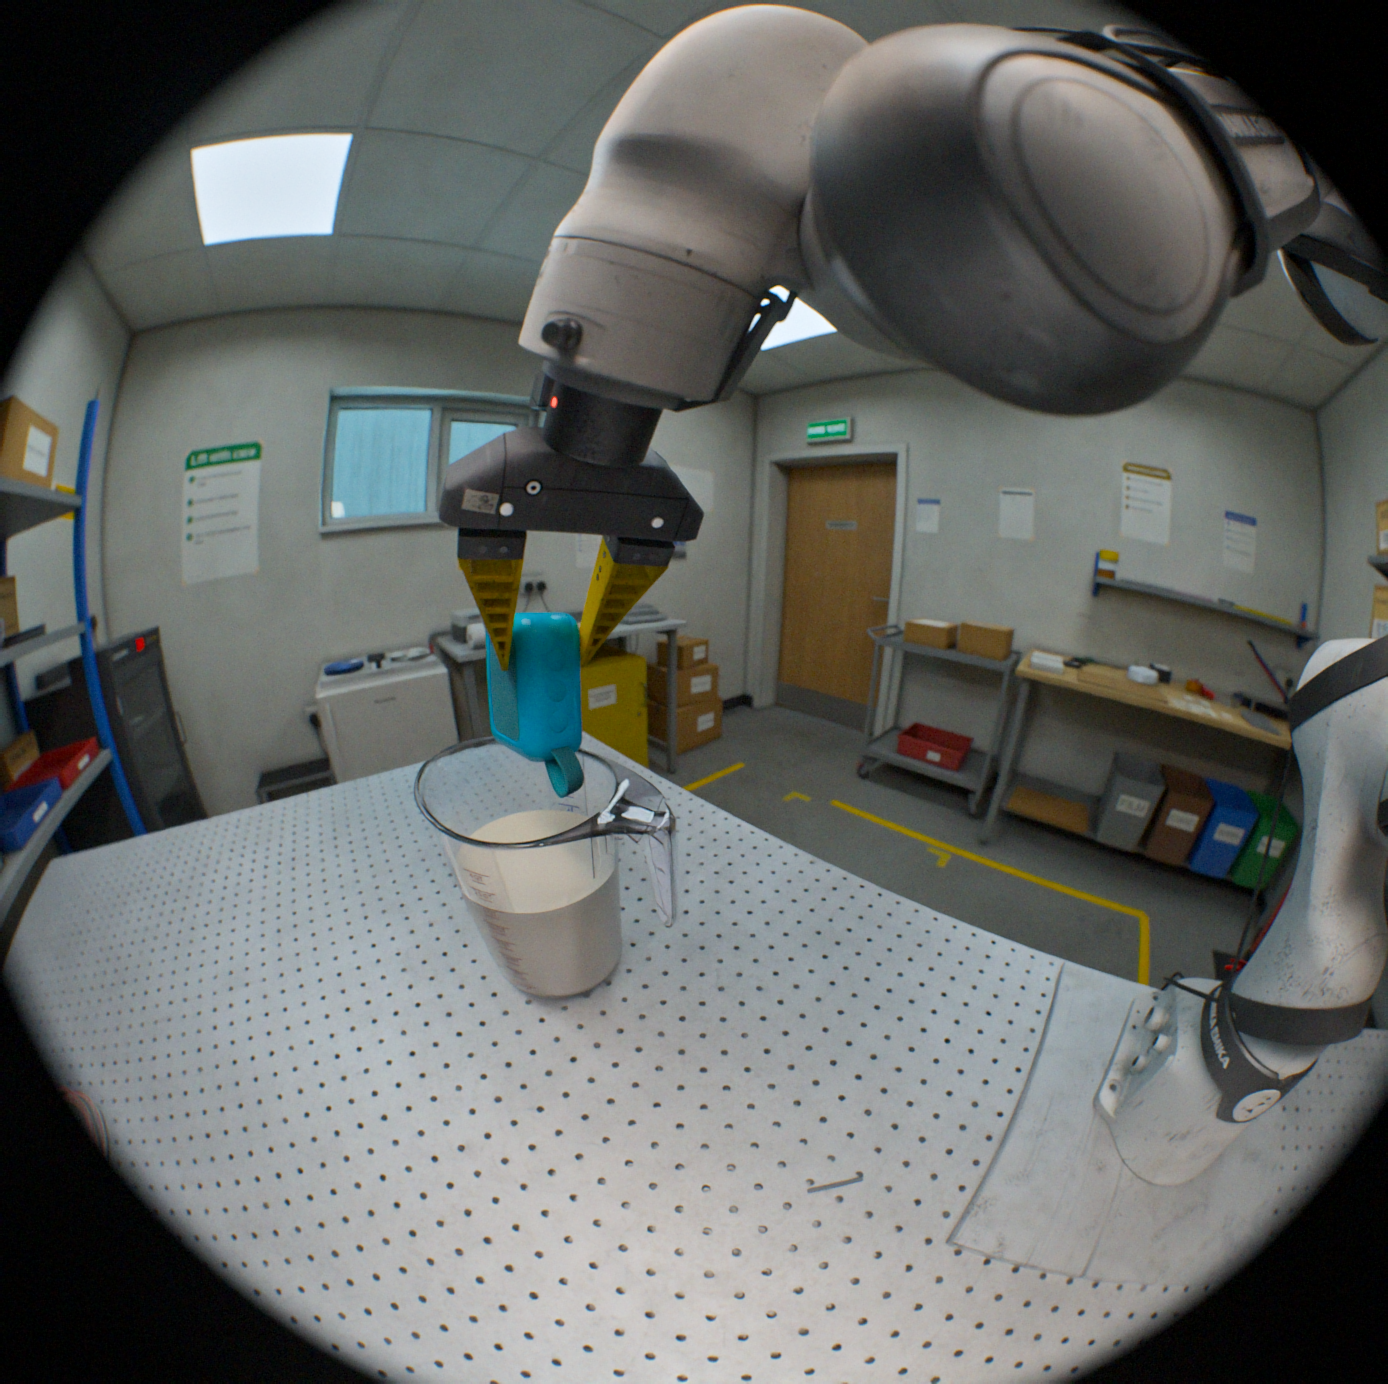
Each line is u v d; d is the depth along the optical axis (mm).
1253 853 938
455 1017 278
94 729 340
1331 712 89
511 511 168
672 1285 90
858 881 510
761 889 499
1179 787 1441
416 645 1889
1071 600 1987
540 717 254
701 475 2977
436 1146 154
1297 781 918
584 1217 134
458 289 1296
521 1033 287
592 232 90
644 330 115
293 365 1023
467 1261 71
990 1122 190
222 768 1165
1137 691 1360
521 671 248
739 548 3422
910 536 2603
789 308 144
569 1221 128
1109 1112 144
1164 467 1421
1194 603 1378
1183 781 1425
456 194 691
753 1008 335
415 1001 280
